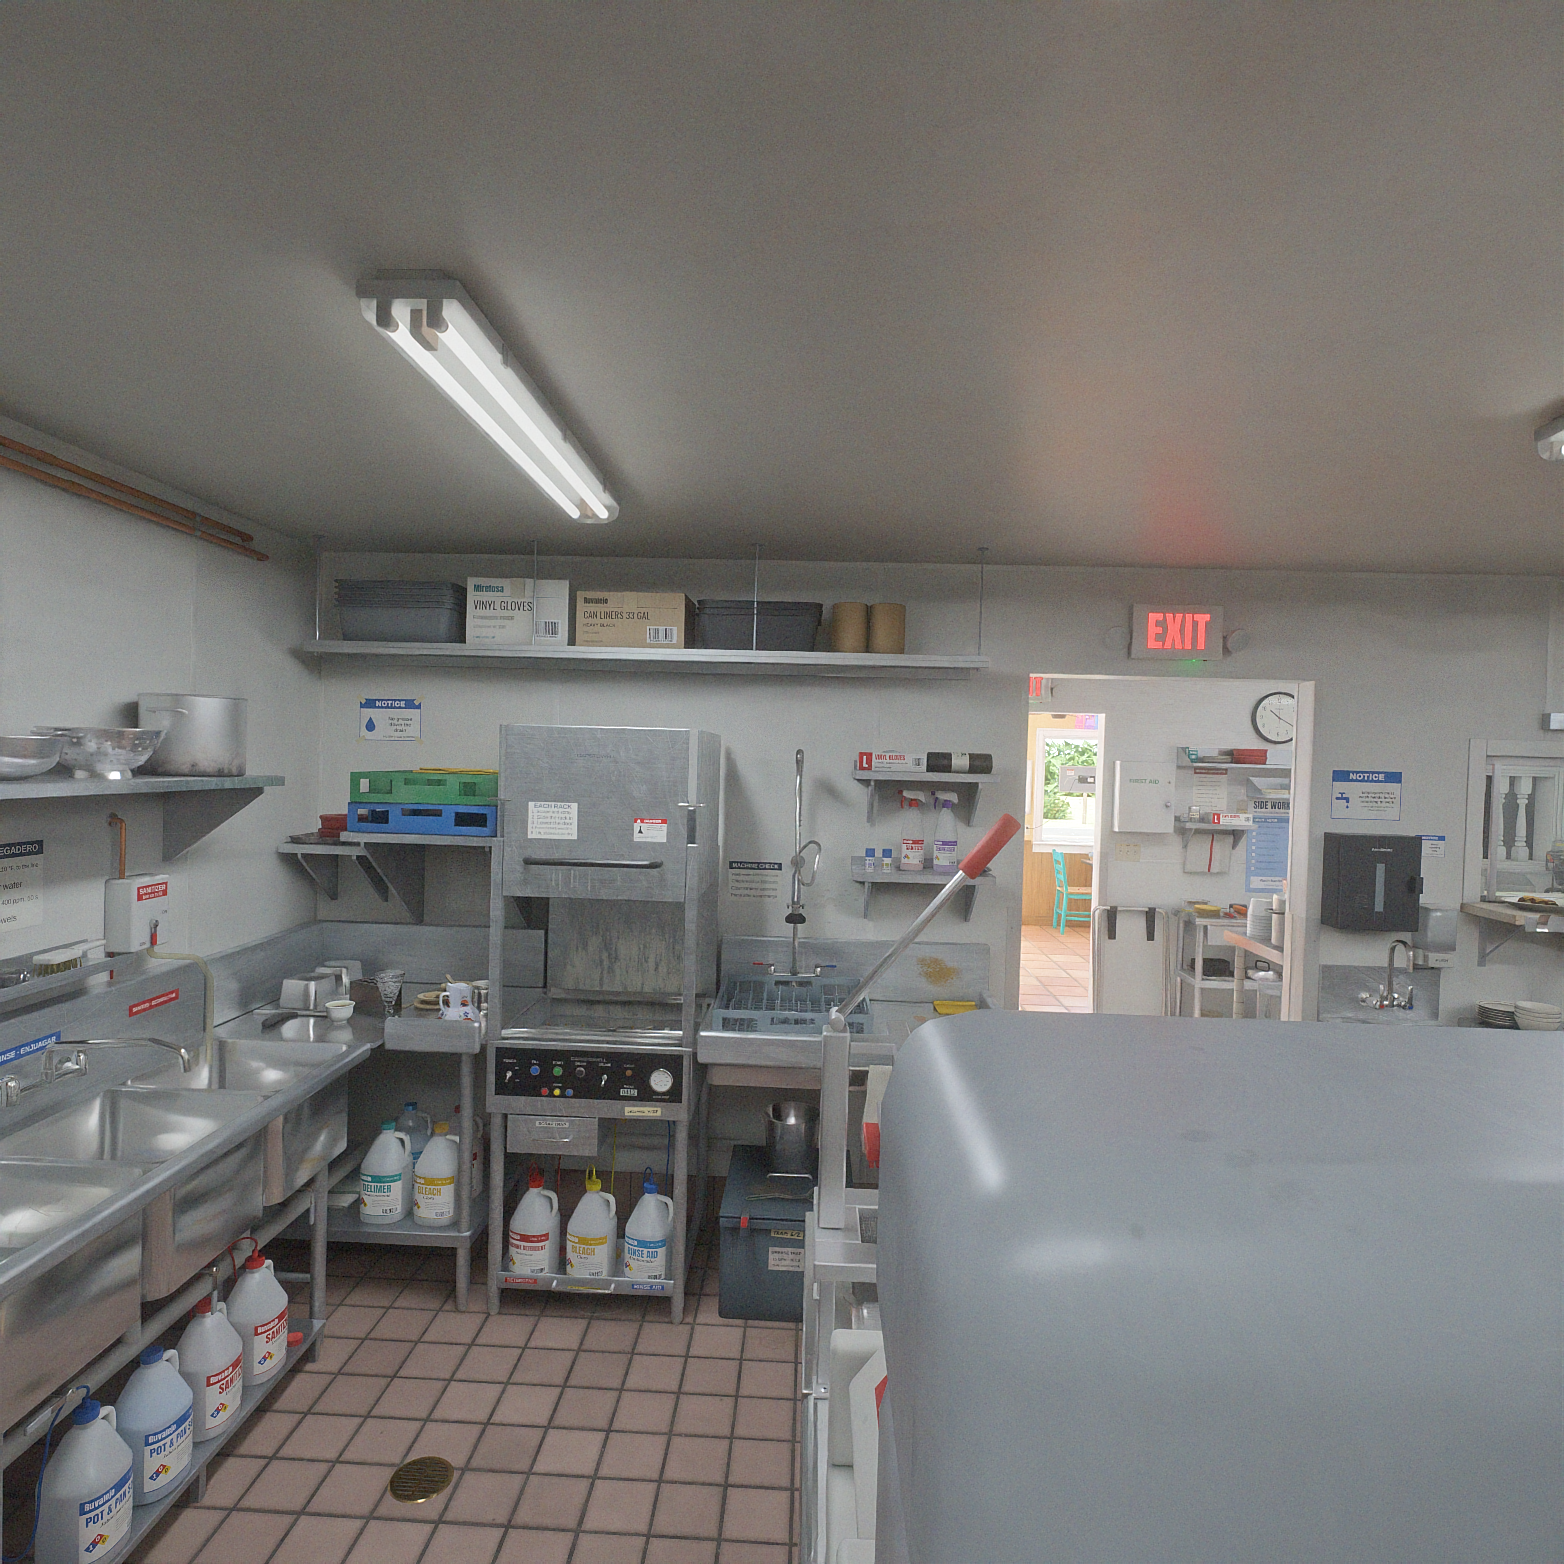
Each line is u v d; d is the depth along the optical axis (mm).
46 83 1081
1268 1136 321
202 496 2878
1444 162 1149
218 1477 2265
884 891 3577
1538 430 1949
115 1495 1909
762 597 3574
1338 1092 368
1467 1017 3467
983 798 3555
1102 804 6042
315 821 3645
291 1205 2894
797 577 3567
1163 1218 280
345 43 1006
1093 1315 267
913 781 3564
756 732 3585
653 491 2682
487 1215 3094
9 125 1157
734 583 3577
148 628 2706
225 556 3047
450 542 3419
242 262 1470
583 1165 3647
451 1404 2540
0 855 2233
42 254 1463
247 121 1137
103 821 2557
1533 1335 261
